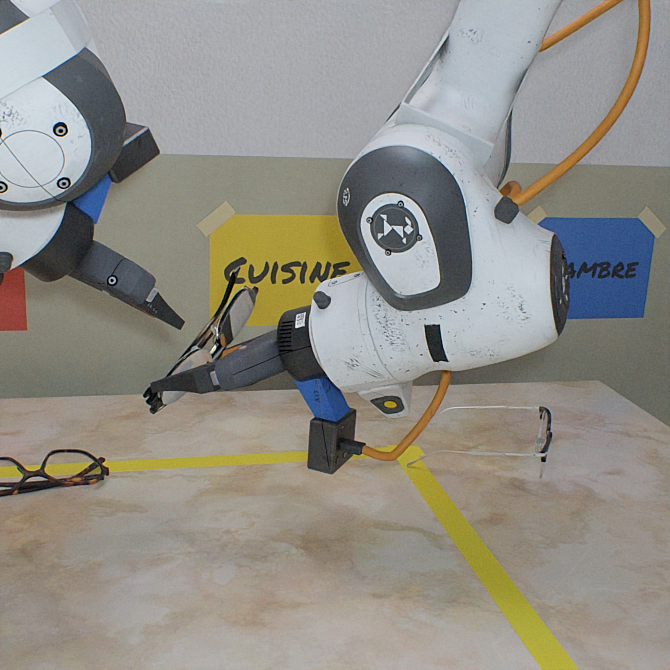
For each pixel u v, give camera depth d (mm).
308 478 905
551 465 964
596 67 1215
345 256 1202
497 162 634
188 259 1153
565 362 1329
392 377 640
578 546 794
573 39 1197
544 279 571
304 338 663
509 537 805
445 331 599
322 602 691
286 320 678
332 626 661
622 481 932
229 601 686
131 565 730
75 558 737
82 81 427
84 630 643
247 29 1094
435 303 588
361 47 1133
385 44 1139
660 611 700
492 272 575
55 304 1128
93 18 1050
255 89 1116
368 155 566
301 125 1142
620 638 662
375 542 785
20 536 767
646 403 1383
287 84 1124
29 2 446
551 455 991
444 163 554
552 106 1215
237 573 726
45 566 723
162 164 1113
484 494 888
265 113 1127
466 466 952
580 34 1197
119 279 601
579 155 569
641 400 1379
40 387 1153
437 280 570
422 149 556
